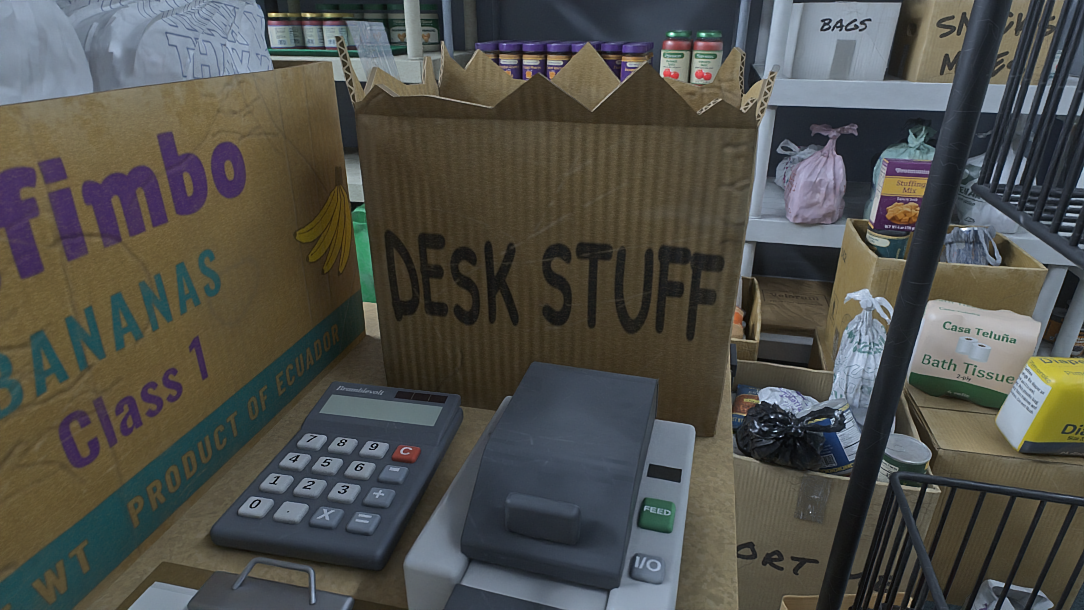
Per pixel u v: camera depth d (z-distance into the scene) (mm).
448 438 437
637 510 303
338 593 335
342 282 546
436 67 2039
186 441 381
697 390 442
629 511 270
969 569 1348
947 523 1314
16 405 278
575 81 522
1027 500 1258
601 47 2033
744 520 1234
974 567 1344
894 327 388
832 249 2456
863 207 2024
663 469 330
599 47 2045
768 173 2398
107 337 321
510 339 458
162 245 348
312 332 507
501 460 289
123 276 325
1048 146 2149
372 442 420
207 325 388
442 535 288
